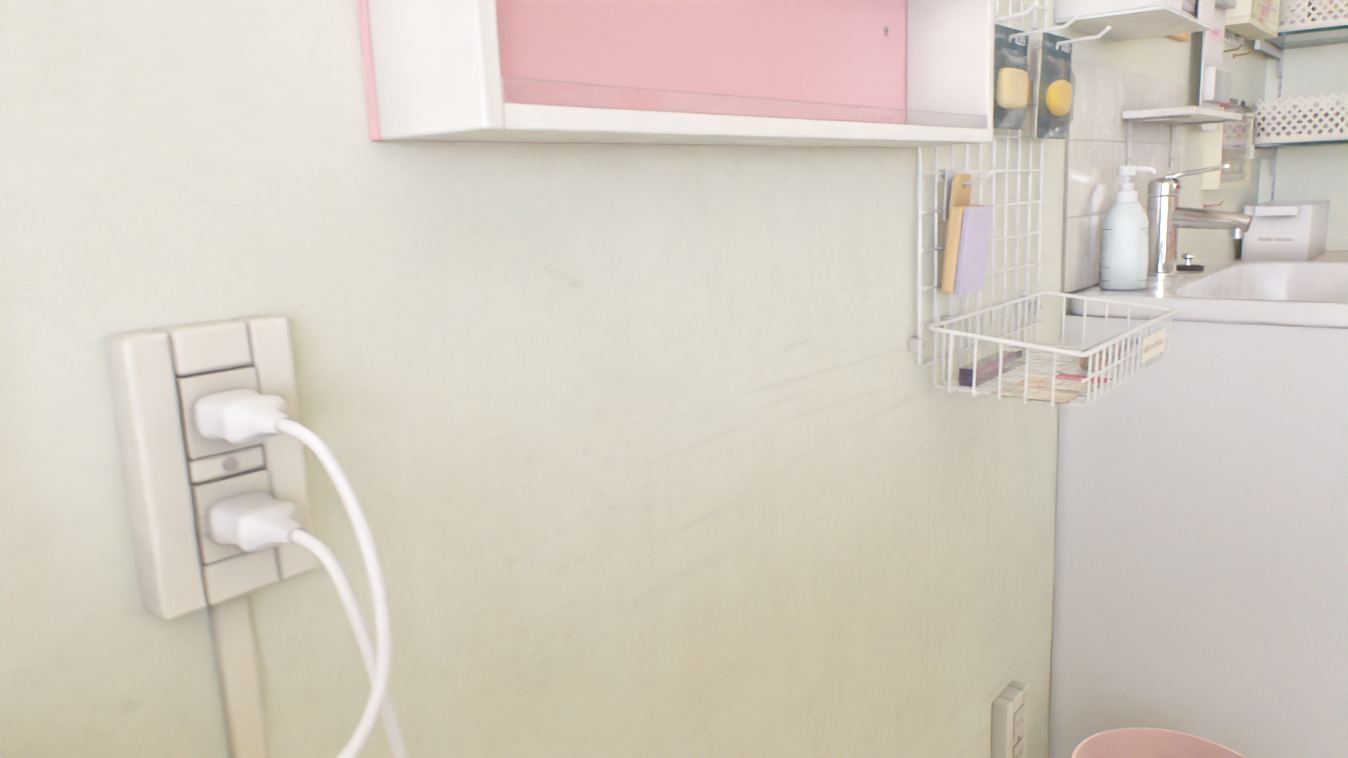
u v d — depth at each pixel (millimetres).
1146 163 1586
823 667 906
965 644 1171
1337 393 1158
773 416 805
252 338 434
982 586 1198
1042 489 1341
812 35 786
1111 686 1383
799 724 880
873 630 979
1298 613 1222
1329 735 1224
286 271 467
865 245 901
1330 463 1174
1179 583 1303
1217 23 1780
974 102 879
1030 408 1277
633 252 656
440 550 552
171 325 428
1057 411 1363
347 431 499
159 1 413
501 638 593
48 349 392
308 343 479
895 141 769
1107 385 956
